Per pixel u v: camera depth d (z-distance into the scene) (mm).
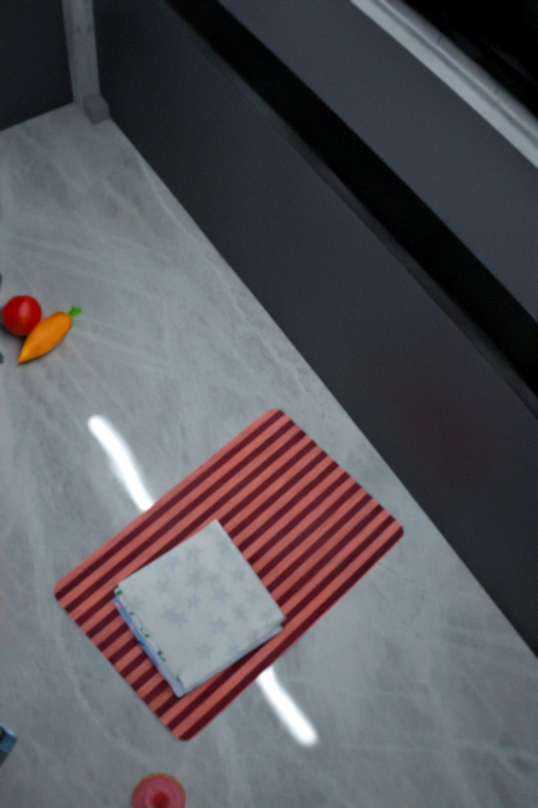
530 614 1002
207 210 1277
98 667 987
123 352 1214
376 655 1028
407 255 462
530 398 426
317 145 495
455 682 1019
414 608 1063
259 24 881
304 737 969
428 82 697
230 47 536
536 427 811
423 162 762
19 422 1141
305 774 947
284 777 943
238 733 965
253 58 532
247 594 1034
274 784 938
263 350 1238
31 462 1113
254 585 1037
